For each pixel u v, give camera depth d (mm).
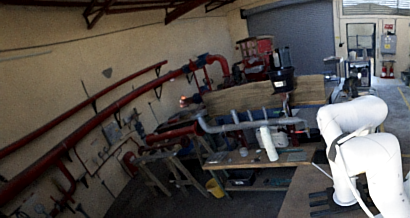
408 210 460
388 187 443
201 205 1926
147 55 1943
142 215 1743
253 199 2007
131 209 1804
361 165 395
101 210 1557
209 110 1836
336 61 5300
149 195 2044
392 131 3106
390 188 444
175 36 2495
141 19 1166
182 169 1686
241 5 3893
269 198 2019
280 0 4003
